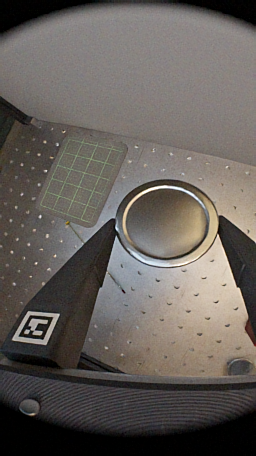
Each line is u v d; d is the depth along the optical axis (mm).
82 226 626
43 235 654
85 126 641
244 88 274
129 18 209
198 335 524
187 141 521
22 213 681
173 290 548
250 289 92
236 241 117
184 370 519
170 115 422
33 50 317
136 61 290
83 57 311
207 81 287
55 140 680
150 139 586
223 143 467
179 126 457
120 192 609
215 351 507
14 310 655
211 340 513
